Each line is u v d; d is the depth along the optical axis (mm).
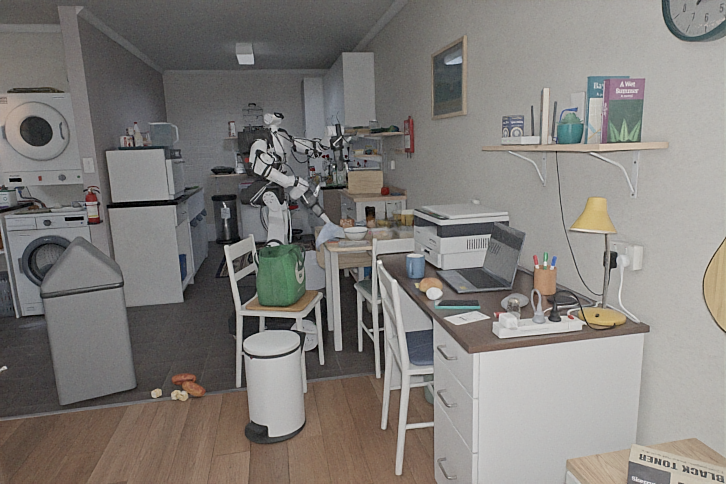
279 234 3262
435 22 3099
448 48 2867
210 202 7047
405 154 3988
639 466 1077
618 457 1230
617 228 1592
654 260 1446
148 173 4063
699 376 1318
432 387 2430
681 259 1350
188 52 5475
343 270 5178
